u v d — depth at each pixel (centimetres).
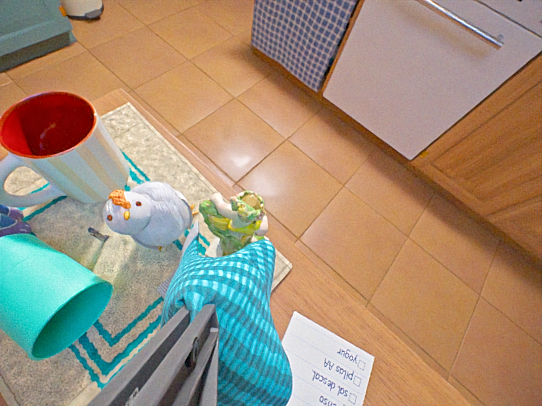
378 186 133.9
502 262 125.6
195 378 7.5
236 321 12.1
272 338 14.1
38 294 20.4
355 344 29.4
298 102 151.4
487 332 109.5
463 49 88.6
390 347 29.8
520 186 103.8
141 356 6.8
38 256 22.7
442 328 107.2
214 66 153.5
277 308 29.8
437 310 110.2
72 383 23.8
